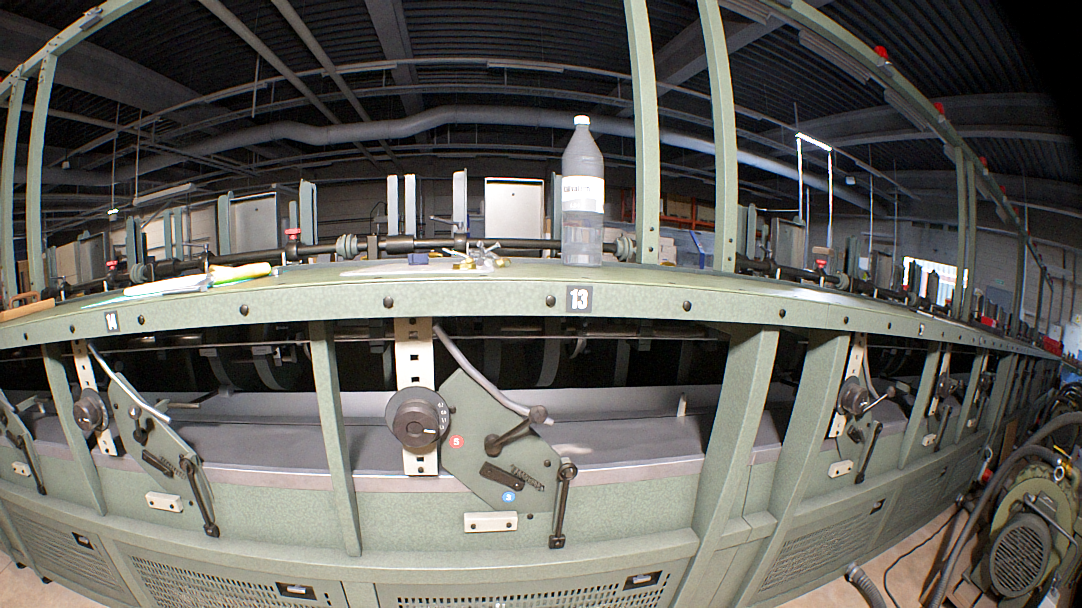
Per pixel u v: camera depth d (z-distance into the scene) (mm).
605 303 445
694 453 677
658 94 5701
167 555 607
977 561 418
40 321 405
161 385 1437
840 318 461
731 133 745
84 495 614
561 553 637
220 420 944
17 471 582
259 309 430
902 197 6755
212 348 796
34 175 646
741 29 2854
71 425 541
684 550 630
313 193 924
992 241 3468
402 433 515
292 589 632
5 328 398
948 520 776
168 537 597
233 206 848
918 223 6381
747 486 668
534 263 844
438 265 663
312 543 640
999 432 749
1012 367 614
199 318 428
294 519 634
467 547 650
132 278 809
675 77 4823
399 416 507
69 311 447
